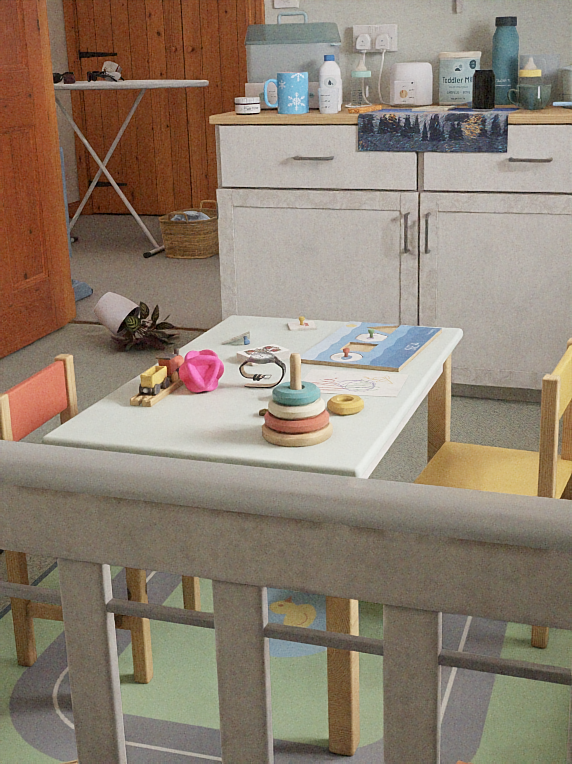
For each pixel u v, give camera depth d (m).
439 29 3.603
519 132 3.093
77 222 6.891
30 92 4.030
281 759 1.736
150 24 6.661
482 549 0.423
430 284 3.304
